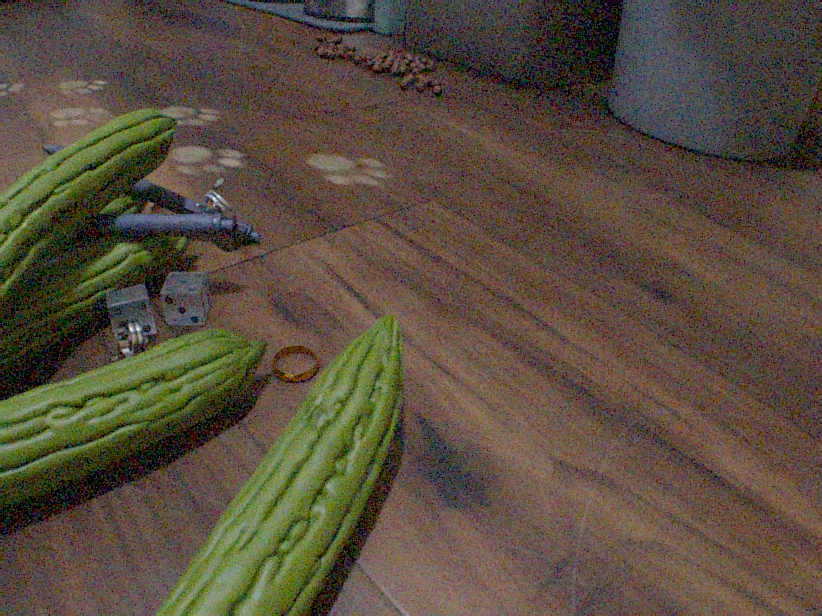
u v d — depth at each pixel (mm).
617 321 303
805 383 272
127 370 197
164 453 211
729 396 261
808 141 671
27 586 159
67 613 154
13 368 232
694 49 490
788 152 594
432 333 282
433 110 560
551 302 312
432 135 502
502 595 177
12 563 164
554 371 267
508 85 668
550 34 629
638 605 175
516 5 623
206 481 203
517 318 298
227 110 521
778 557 189
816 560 187
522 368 267
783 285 352
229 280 304
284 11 967
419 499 206
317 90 588
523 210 398
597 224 392
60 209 224
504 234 368
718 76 495
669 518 204
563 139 528
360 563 183
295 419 189
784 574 183
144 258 271
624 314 309
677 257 366
